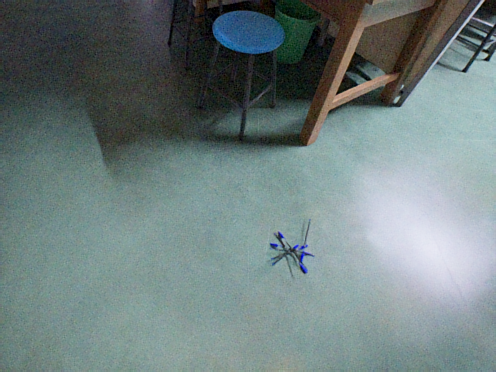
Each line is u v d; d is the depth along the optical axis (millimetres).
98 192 1069
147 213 1021
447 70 1779
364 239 998
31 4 2110
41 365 734
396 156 1269
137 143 1244
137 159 1184
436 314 858
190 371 737
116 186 1091
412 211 1084
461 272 944
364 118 1432
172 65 1664
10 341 764
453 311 867
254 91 1536
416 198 1125
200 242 960
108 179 1110
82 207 1025
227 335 790
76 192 1065
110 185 1092
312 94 1544
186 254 930
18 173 1109
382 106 1504
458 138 1369
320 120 1200
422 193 1142
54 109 1362
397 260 956
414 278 921
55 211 1010
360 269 928
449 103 1551
